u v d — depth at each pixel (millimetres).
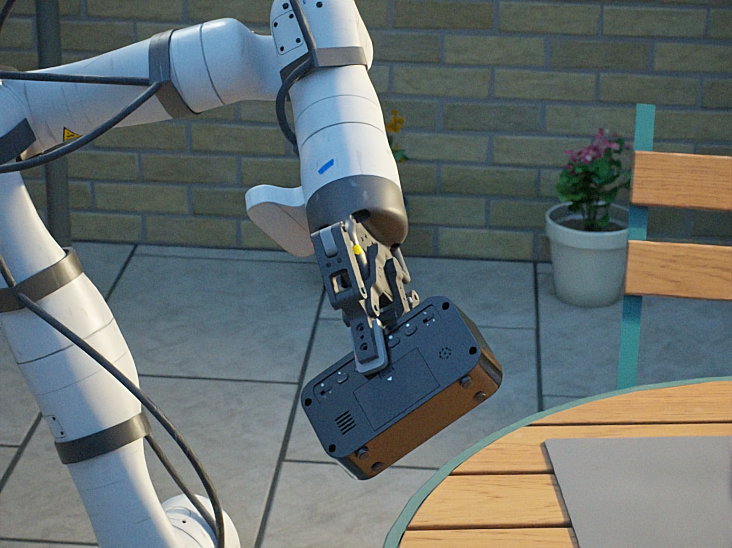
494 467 1361
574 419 1442
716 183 1920
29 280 1363
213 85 1338
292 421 2999
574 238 3409
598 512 1291
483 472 1357
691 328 3406
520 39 3537
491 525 1279
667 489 1326
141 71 1341
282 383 3142
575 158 3439
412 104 3611
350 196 1218
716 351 3304
